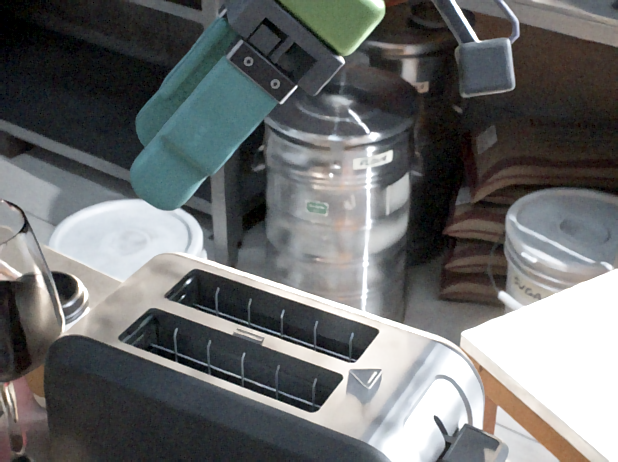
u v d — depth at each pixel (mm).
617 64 2426
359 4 458
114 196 2875
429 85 2370
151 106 546
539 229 2134
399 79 2249
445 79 2386
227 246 2535
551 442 938
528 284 2112
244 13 454
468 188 2475
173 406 665
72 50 3375
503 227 2369
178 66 543
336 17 459
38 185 2918
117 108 3053
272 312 752
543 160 2286
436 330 2418
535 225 2146
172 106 547
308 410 707
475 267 2428
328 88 2218
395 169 2143
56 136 2914
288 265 2259
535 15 1808
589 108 2515
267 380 712
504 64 497
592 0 1797
